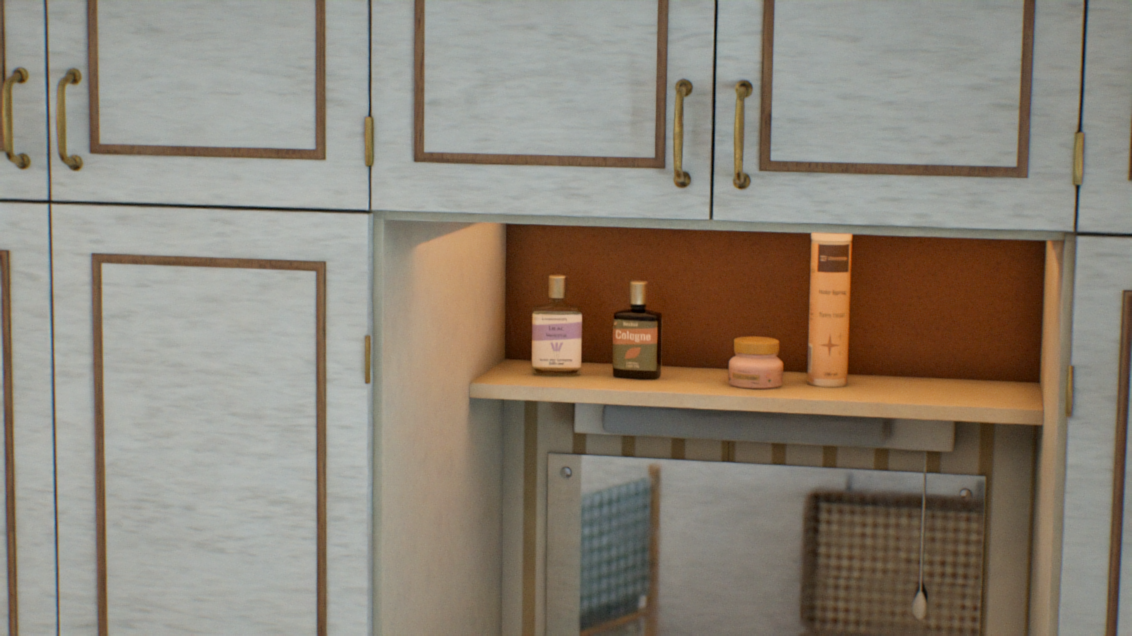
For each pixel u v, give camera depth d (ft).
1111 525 6.685
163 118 7.135
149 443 7.298
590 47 6.816
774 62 6.706
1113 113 6.522
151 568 7.358
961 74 6.597
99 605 7.400
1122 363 6.601
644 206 6.849
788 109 6.717
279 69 7.032
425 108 6.951
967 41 6.580
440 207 6.984
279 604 7.281
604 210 6.877
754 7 6.696
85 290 7.272
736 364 8.358
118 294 7.249
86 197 7.226
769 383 8.337
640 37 6.780
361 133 7.005
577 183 6.883
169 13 7.082
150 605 7.377
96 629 7.430
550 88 6.860
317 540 7.217
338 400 7.142
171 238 7.185
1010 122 6.586
